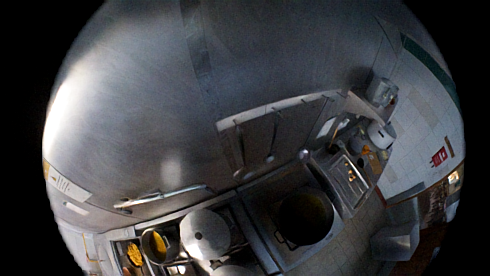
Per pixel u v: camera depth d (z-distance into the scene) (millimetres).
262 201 910
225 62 189
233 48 171
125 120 153
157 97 170
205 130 302
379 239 814
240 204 834
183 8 70
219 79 213
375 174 853
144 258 433
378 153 993
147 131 206
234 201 860
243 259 544
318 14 135
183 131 267
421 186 497
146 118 184
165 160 302
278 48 202
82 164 93
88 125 82
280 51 210
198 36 125
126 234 442
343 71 342
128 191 292
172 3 53
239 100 280
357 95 458
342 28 172
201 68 176
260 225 804
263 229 786
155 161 282
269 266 578
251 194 943
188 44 128
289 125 483
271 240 735
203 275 508
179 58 141
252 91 275
